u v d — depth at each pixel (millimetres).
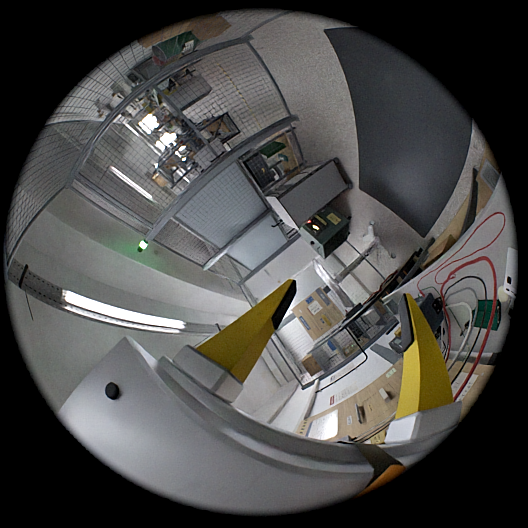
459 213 349
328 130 1078
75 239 825
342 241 2442
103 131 472
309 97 833
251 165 1593
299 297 3903
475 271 127
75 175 528
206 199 1606
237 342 61
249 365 60
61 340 436
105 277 1337
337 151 1243
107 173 2392
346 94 557
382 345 1369
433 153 369
